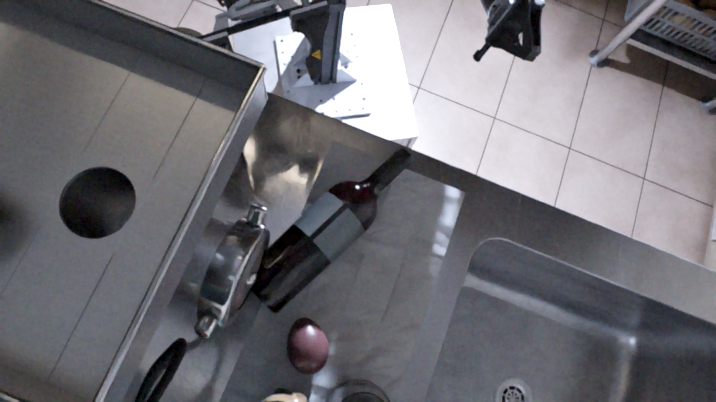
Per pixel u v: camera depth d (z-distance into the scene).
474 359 0.974
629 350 1.000
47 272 0.316
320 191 0.773
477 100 1.840
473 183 0.803
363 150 0.799
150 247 0.327
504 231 0.787
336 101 1.253
